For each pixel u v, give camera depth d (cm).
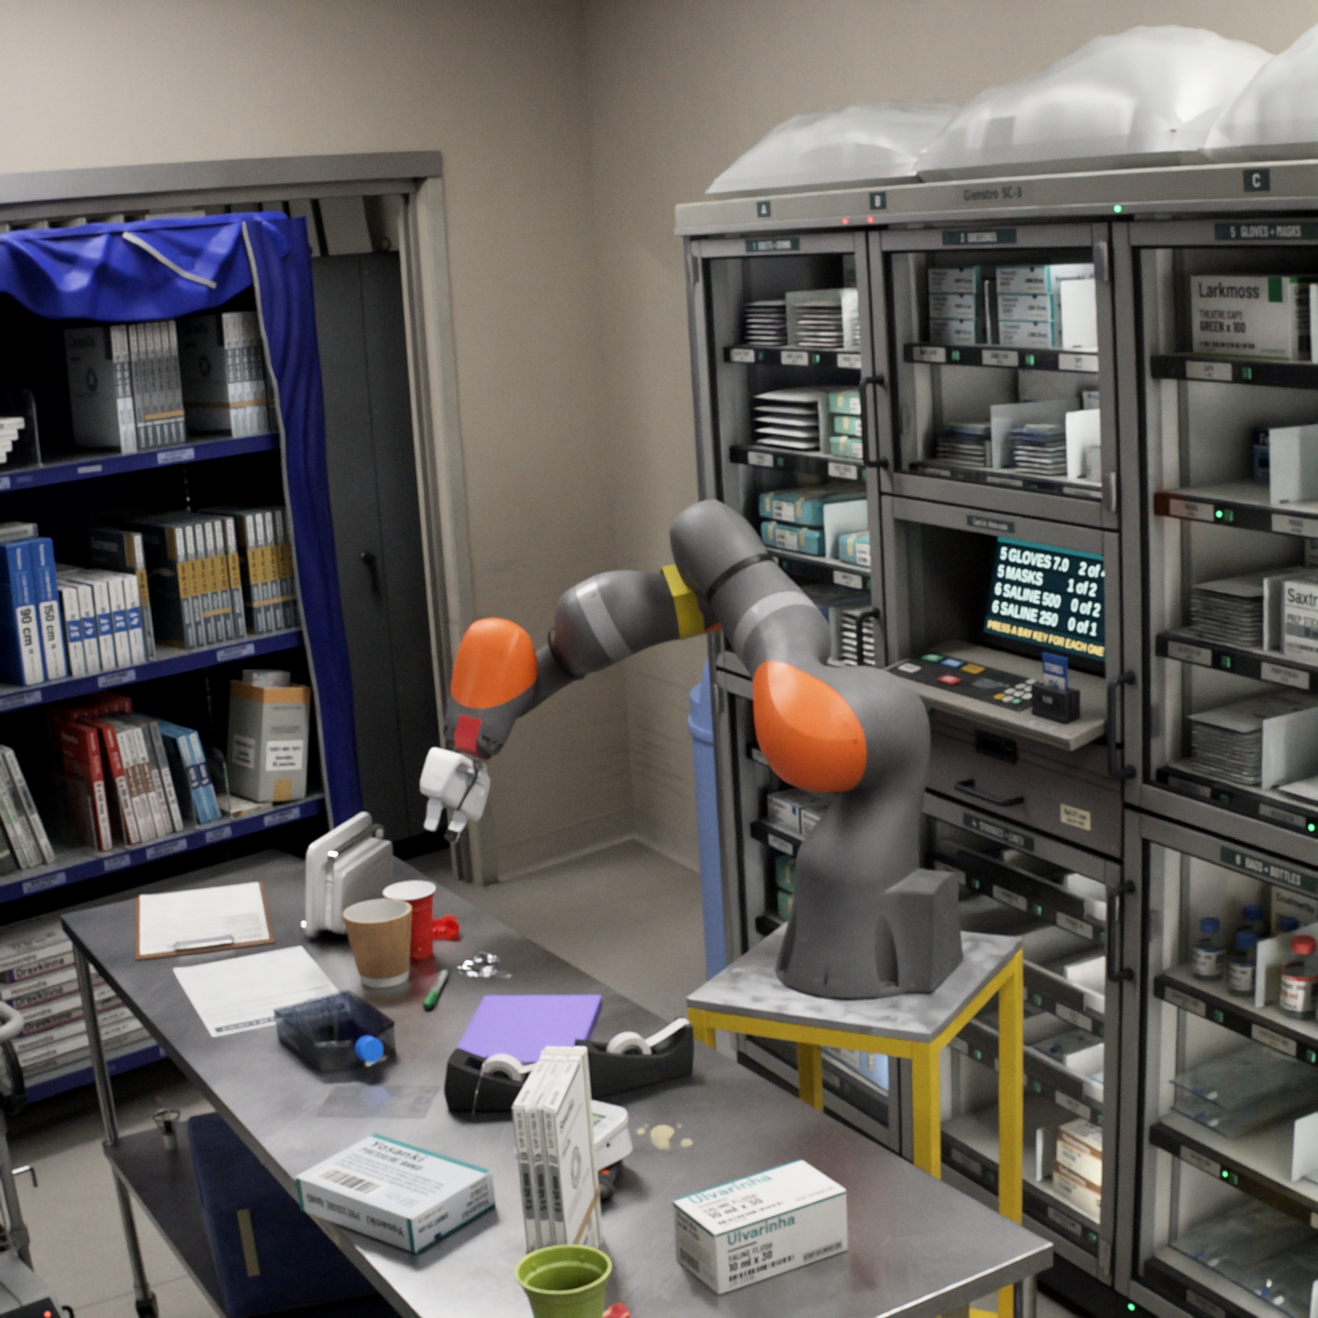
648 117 548.9
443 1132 232.1
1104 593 291.5
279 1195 267.0
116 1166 320.7
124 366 409.5
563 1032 258.7
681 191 538.7
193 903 321.0
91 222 485.3
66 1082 414.2
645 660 606.2
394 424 589.8
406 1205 204.3
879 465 338.1
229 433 432.6
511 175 565.9
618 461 601.2
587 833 618.0
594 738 615.8
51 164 464.0
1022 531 307.5
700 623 295.9
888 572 343.8
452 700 296.1
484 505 574.4
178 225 408.7
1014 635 334.8
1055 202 284.3
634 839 628.1
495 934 300.9
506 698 294.7
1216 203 253.5
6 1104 284.5
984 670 329.5
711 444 394.2
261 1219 266.0
